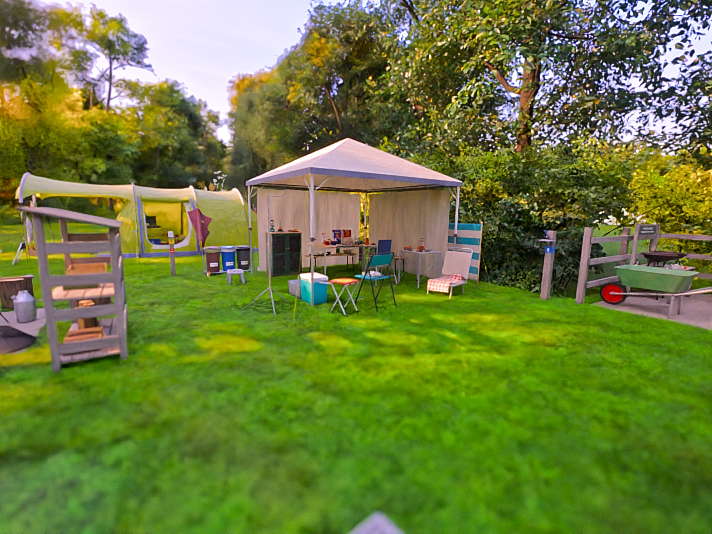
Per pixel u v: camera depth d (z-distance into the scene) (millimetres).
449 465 1808
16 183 24771
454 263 5767
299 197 7489
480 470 1792
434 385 2648
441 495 1604
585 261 5131
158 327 3772
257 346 3302
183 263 8181
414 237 7080
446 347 3360
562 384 2704
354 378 2687
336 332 3817
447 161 8287
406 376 2769
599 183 5854
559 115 9064
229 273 6034
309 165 4582
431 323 4104
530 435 2046
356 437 2011
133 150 34867
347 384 2635
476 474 1755
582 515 1503
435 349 3303
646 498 1607
